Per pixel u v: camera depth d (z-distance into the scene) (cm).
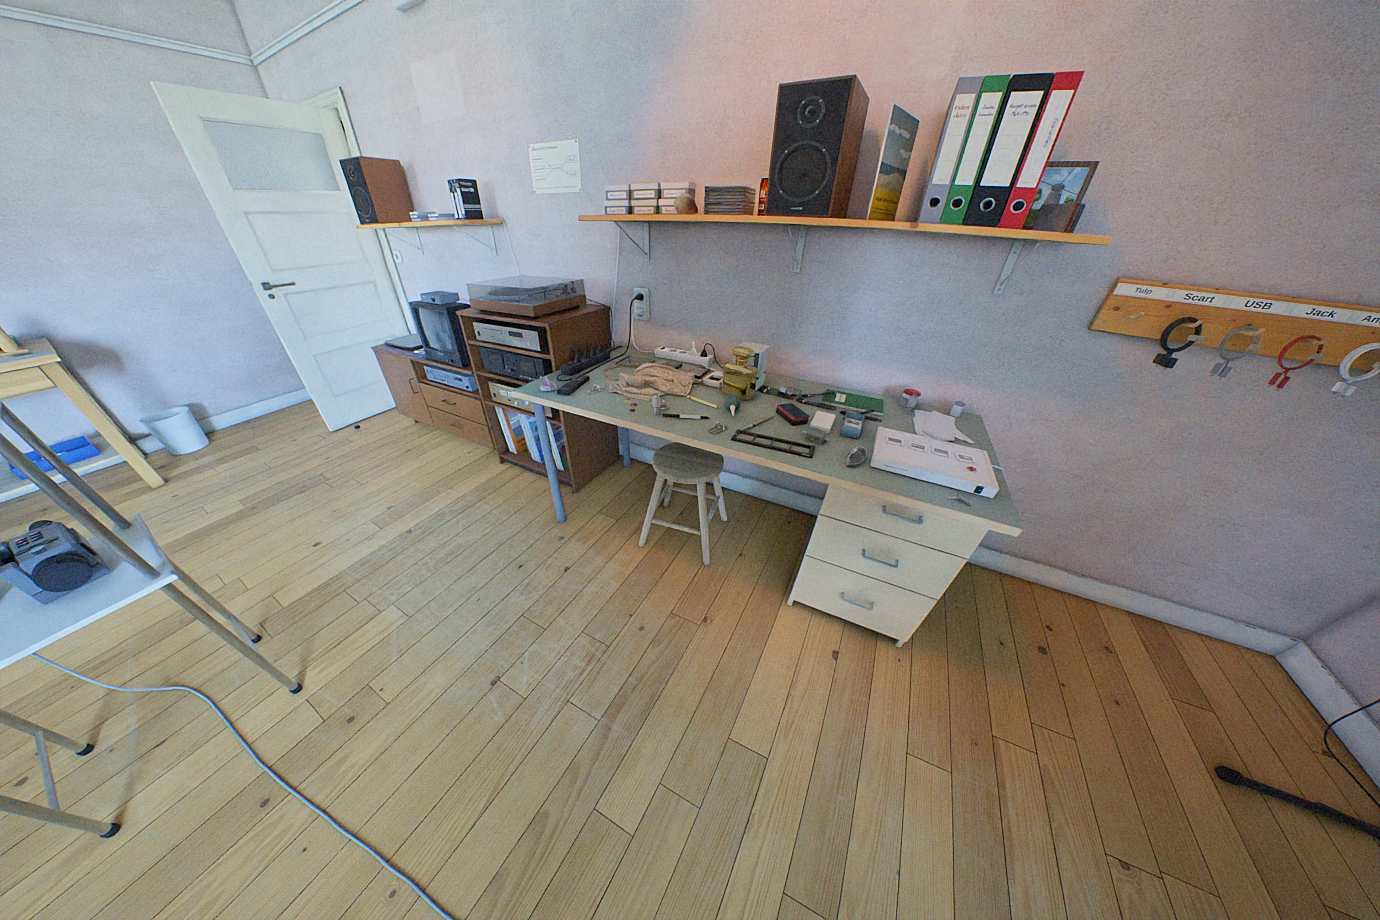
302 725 103.0
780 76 111.4
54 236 176.2
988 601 145.0
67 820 71.2
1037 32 82.7
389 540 169.9
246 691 109.9
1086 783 92.5
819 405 132.8
